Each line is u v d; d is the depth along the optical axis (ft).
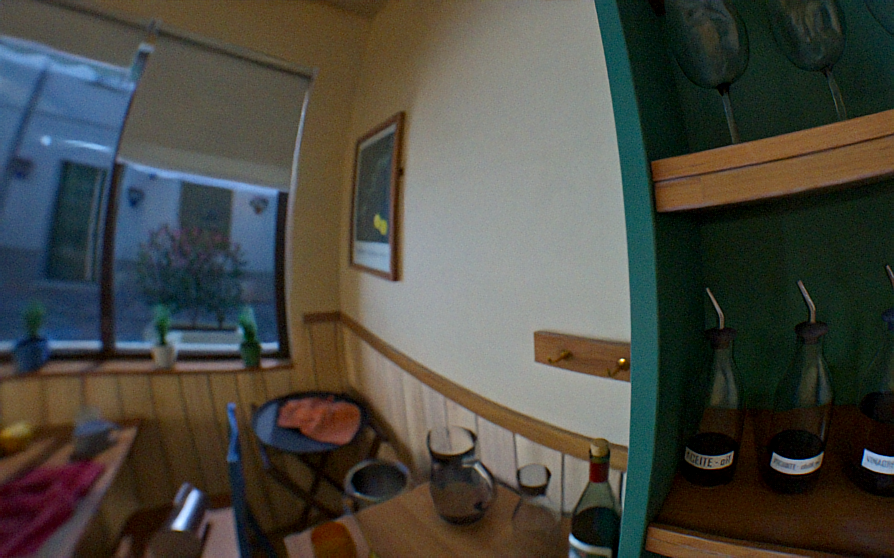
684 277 0.750
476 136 2.292
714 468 0.477
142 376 1.239
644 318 0.533
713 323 0.995
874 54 0.708
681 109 1.261
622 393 1.235
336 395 2.922
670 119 0.948
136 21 1.697
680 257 0.733
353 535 0.747
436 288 2.304
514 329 1.740
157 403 1.247
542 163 1.843
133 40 1.733
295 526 1.651
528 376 1.601
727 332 0.640
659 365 0.491
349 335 3.472
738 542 0.241
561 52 1.905
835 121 0.820
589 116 1.689
